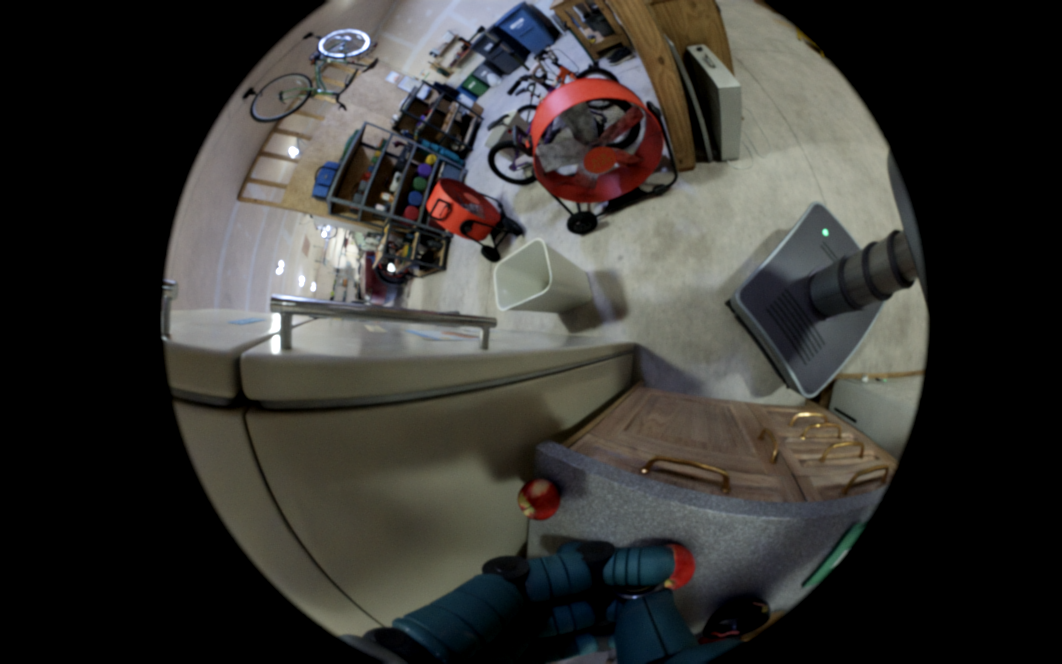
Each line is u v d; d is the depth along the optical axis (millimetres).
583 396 599
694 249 921
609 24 878
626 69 1139
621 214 1196
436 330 678
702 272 894
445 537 230
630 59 1100
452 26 1501
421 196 2284
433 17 1143
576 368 564
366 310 206
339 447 145
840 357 296
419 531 198
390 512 174
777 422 389
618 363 854
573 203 1439
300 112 821
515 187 1909
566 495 291
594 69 936
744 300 576
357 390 172
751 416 475
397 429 205
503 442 348
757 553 83
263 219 1352
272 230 1776
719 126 600
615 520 231
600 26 922
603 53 1297
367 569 107
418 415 229
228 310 199
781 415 426
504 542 339
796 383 417
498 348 389
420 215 2290
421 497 215
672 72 392
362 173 1898
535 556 312
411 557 172
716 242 847
